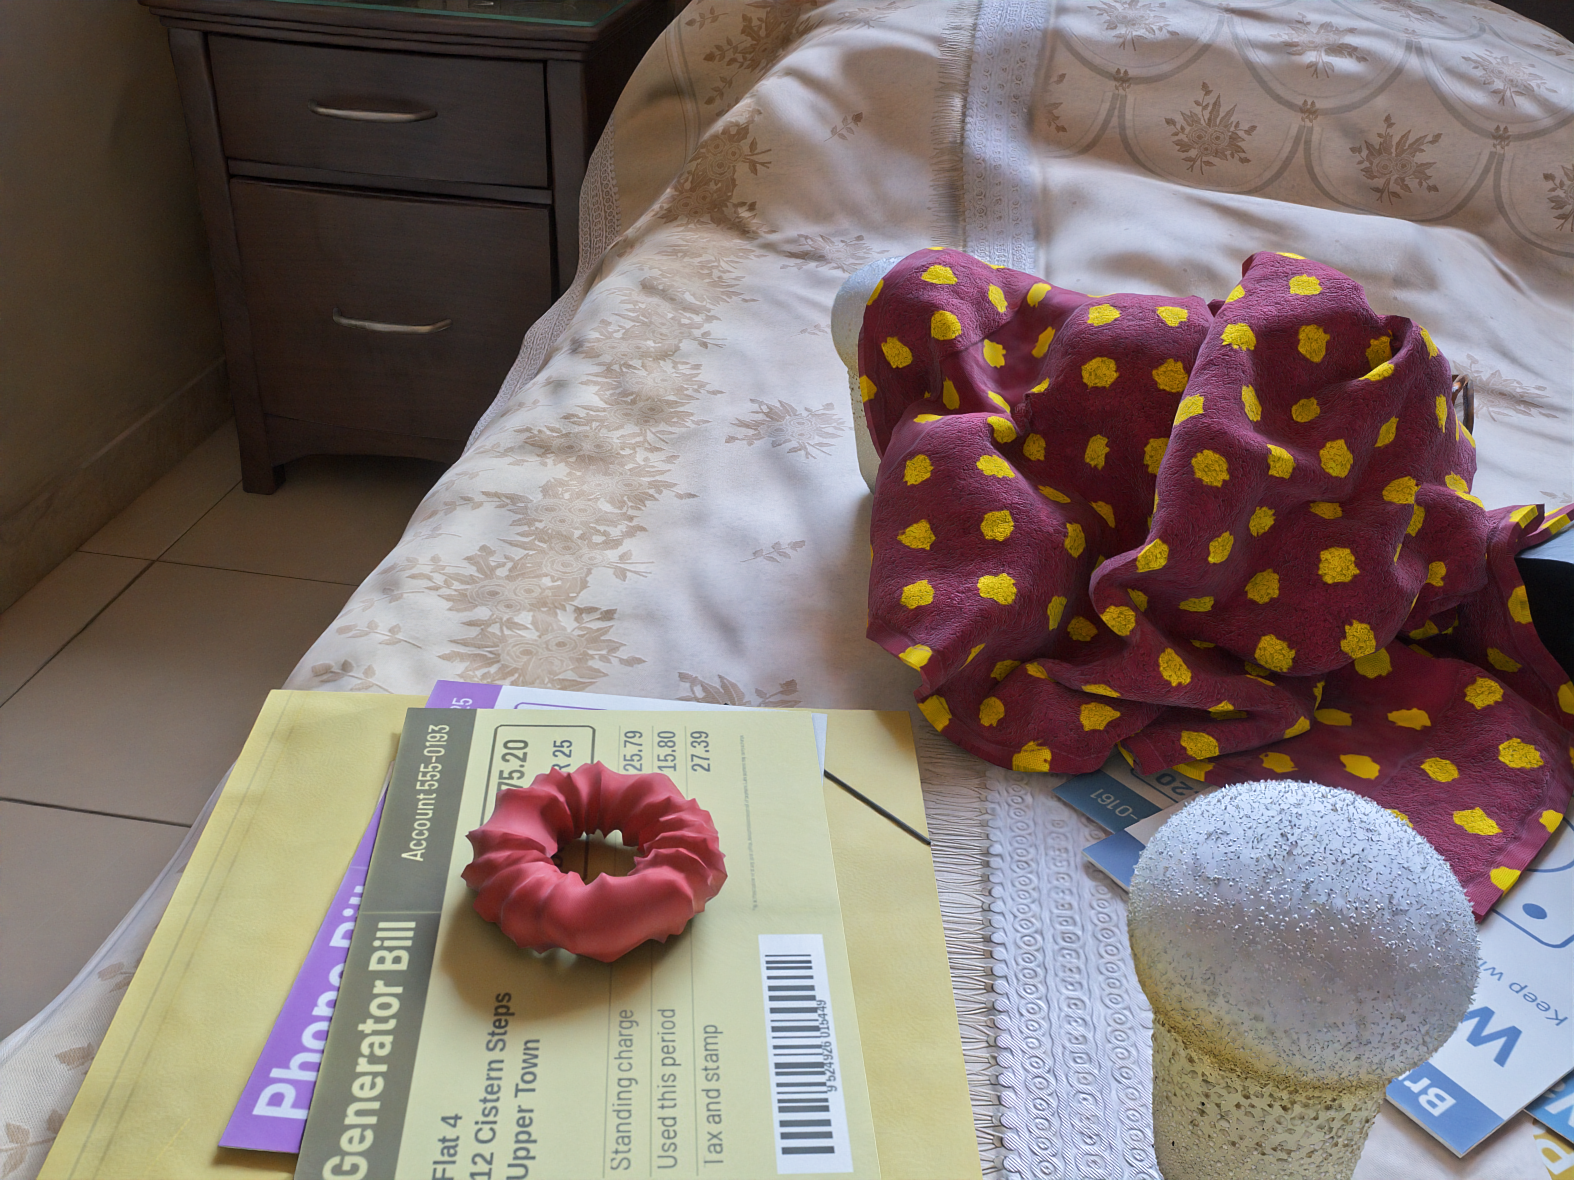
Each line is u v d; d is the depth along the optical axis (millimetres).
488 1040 407
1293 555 572
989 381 637
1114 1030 442
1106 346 607
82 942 1119
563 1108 389
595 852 475
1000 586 561
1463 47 1109
